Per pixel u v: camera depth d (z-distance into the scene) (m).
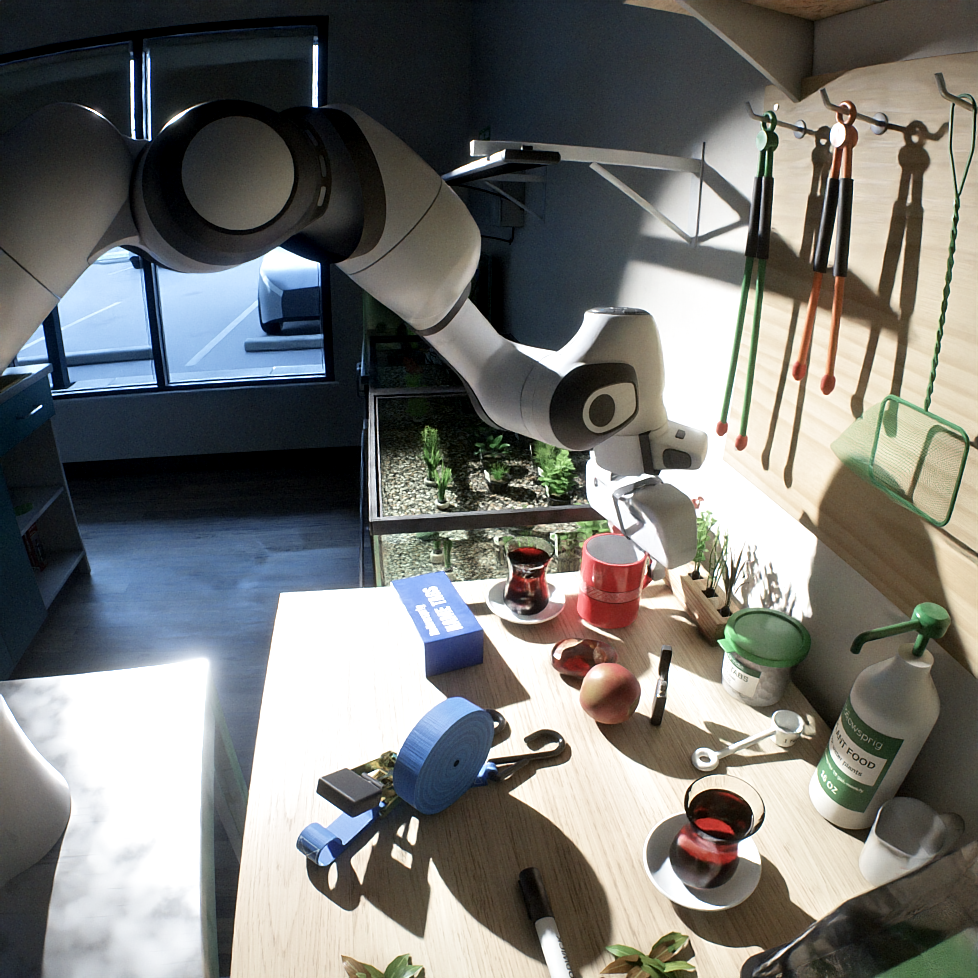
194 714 0.580
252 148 0.317
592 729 0.621
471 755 0.532
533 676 0.695
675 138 0.918
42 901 0.364
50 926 0.347
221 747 0.665
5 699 0.555
